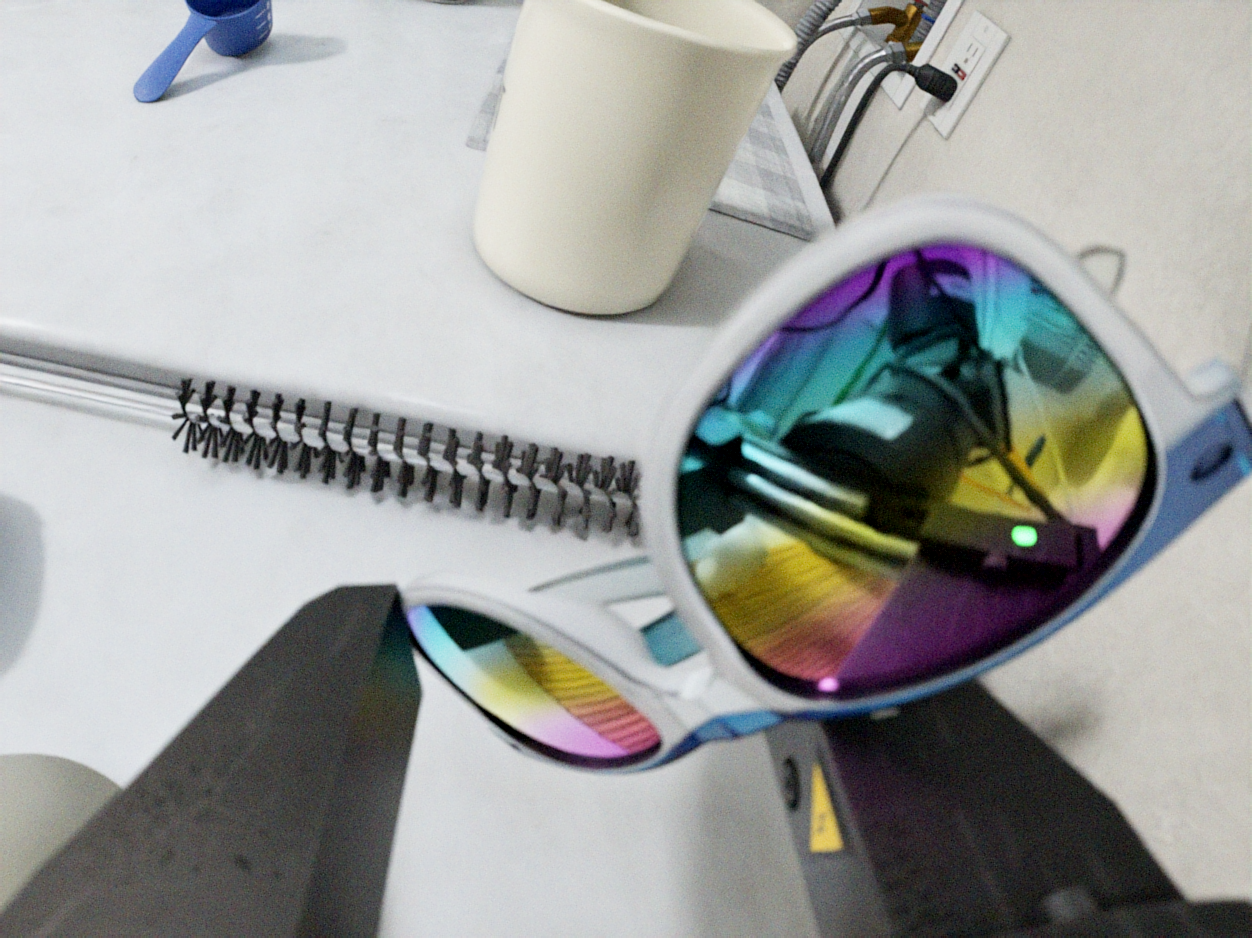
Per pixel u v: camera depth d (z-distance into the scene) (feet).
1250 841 0.733
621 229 0.966
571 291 1.053
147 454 0.729
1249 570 0.804
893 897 0.197
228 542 0.709
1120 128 1.140
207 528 0.708
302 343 0.903
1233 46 0.932
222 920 0.183
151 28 1.312
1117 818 0.210
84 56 1.166
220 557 0.696
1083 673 1.079
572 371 1.028
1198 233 0.957
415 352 0.957
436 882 0.579
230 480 0.753
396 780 0.325
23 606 0.573
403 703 0.356
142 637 0.610
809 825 0.281
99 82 1.127
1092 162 1.219
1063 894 0.169
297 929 0.184
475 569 0.795
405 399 0.909
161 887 0.191
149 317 0.841
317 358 0.897
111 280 0.853
